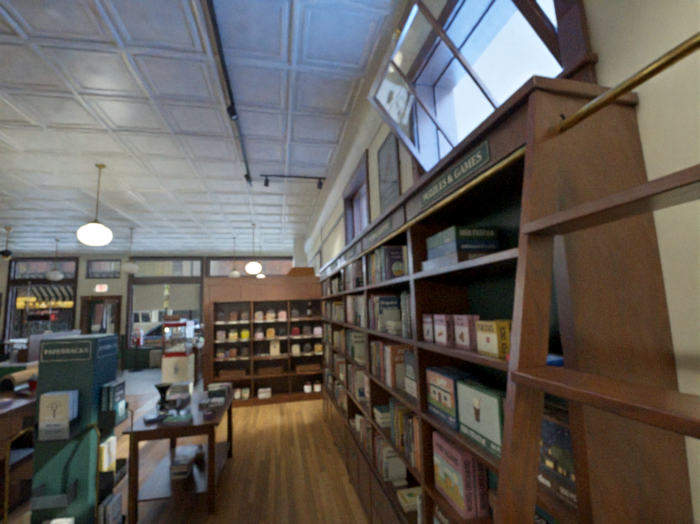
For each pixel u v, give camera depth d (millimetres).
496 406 1021
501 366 949
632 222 791
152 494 2656
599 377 476
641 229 795
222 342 5955
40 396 1342
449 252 1339
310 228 7969
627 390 404
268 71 2600
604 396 391
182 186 4981
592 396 406
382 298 2203
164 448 3991
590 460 675
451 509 1268
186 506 2778
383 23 2186
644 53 827
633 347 740
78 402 1371
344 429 3209
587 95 801
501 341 1027
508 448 544
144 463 3596
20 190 4795
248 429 4574
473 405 1144
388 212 1810
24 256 9367
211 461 2717
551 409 870
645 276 778
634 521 680
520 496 533
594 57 950
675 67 759
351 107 3149
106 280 9807
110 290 9796
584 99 811
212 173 4549
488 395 1061
